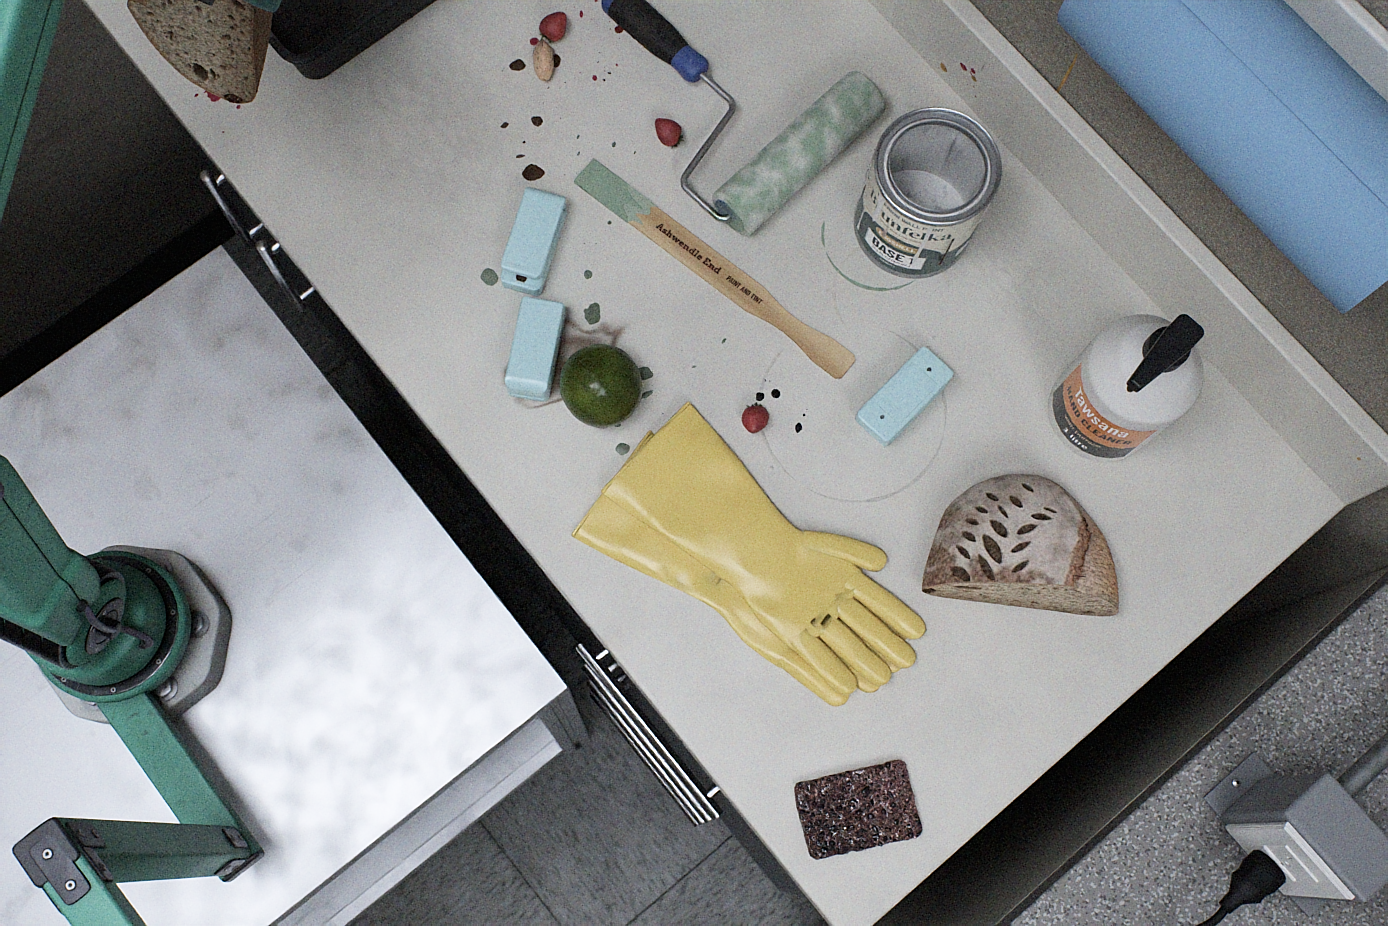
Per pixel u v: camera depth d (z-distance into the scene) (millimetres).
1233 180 938
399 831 1931
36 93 836
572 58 1384
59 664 1188
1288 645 1348
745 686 1241
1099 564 1213
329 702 1414
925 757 1229
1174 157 1202
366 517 1460
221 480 1467
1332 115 894
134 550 1401
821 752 1229
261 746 1403
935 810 1219
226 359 1498
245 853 1269
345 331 1839
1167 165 1217
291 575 1444
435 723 1412
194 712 1409
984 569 1202
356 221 1338
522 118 1368
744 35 1394
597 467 1286
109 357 1496
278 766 1398
